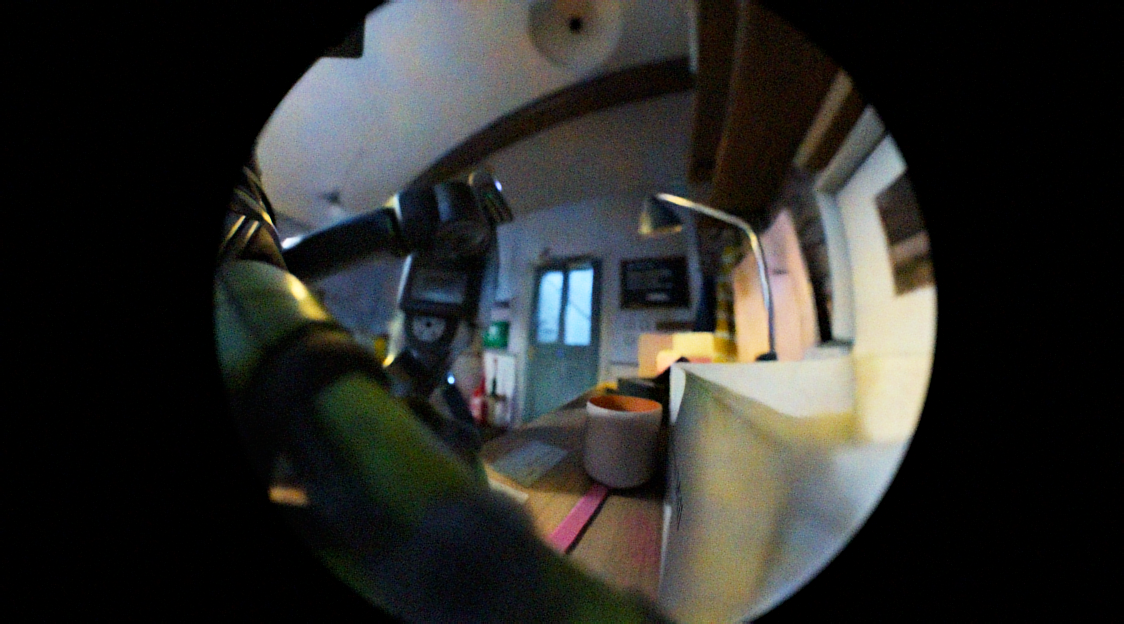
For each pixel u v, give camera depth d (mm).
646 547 84
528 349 2123
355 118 994
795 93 205
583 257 2156
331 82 625
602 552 82
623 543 89
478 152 1469
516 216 2774
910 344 63
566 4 349
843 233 146
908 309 67
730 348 796
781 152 352
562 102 1067
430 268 336
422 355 371
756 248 270
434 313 329
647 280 1842
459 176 1965
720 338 819
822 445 119
